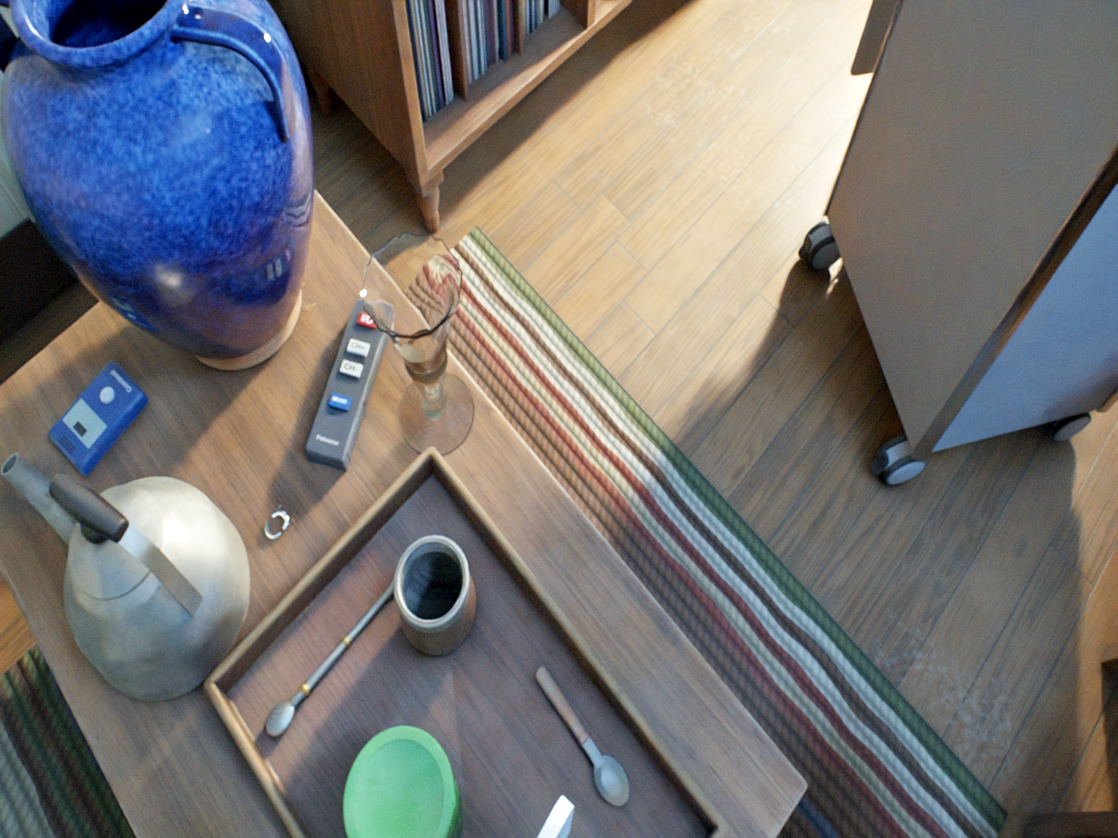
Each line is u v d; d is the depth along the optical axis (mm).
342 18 1368
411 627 773
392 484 873
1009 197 1030
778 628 1314
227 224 725
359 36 1352
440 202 1650
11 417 937
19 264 1441
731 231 1638
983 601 1344
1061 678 1295
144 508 745
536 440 1437
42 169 673
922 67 1176
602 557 886
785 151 1726
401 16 1229
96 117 665
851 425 1469
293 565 875
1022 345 1135
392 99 1379
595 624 857
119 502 740
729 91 1792
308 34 1525
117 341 980
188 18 678
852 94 1798
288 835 770
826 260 1578
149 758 793
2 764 1201
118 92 666
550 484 919
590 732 808
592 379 1489
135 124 667
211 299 775
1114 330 1171
